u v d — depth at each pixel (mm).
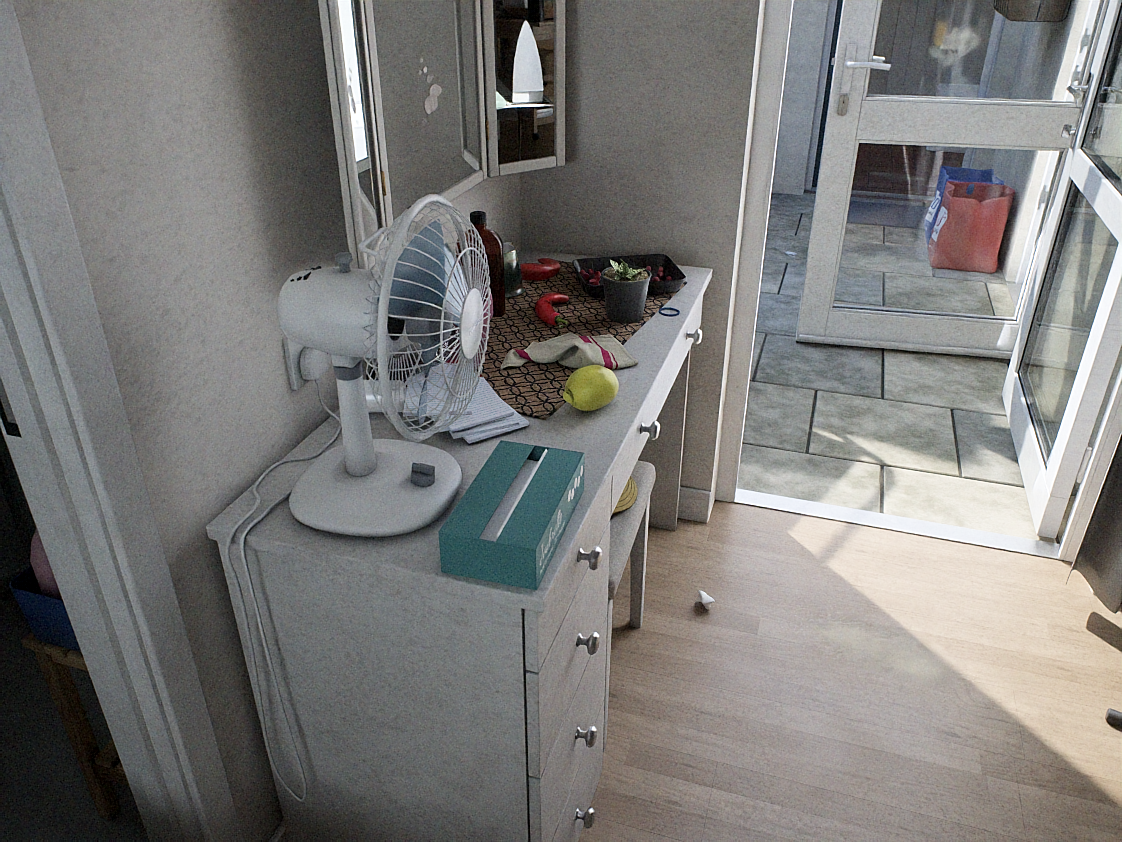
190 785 1241
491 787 1265
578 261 1989
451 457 1274
